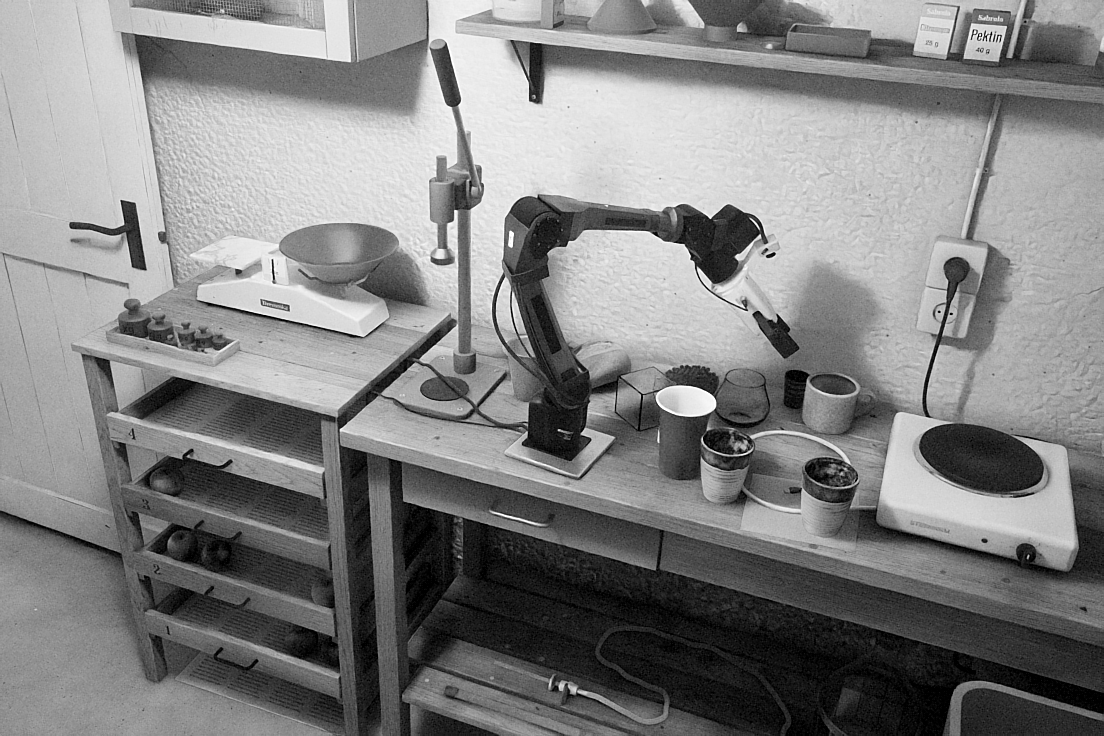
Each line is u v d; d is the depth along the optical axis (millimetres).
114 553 2736
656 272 1926
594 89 1816
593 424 1772
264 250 2073
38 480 2726
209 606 2317
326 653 2139
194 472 2199
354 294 2034
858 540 1507
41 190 2248
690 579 2213
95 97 2069
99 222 2218
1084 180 1589
